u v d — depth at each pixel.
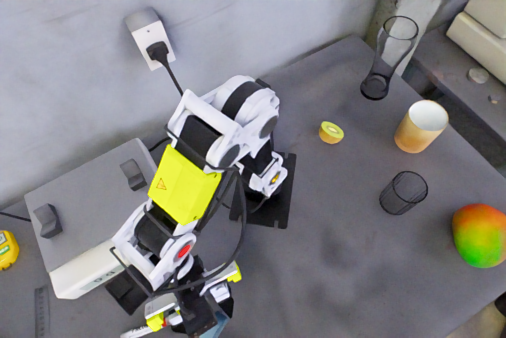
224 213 0.701
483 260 0.580
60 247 0.602
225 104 0.386
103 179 0.659
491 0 0.930
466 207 0.623
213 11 0.654
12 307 0.638
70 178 0.664
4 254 0.665
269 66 0.895
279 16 0.763
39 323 0.622
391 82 0.831
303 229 0.678
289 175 0.722
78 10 0.517
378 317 0.600
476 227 0.587
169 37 0.648
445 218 0.674
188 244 0.416
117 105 0.718
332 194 0.708
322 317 0.605
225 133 0.341
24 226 0.709
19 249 0.688
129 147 0.689
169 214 0.399
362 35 1.021
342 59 0.872
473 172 0.715
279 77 0.855
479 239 0.580
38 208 0.615
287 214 0.684
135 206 0.630
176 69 0.725
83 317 0.624
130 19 0.564
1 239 0.678
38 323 0.622
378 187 0.710
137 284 0.437
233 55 0.785
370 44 1.040
